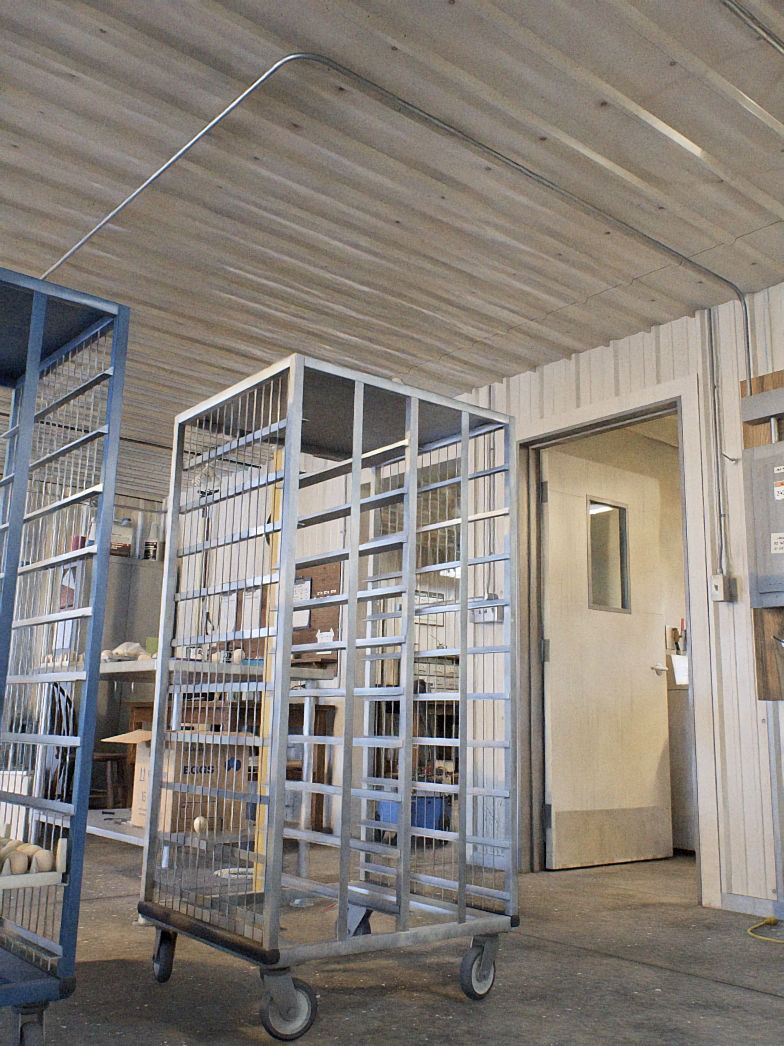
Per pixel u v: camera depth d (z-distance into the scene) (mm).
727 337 4044
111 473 1956
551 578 4786
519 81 2706
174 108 2856
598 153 3037
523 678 4624
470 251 3646
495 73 2673
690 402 4108
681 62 2586
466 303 4142
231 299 4155
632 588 5168
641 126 2896
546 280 3897
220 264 3834
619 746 4911
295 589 6157
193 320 4384
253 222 3507
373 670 3043
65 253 3775
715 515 3961
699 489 4010
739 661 3781
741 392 3911
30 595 7122
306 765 3636
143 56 2639
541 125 2880
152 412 5718
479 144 2950
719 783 3747
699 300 4062
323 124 2920
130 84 2757
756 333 3942
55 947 1781
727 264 3742
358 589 5822
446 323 4354
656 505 5410
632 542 5227
